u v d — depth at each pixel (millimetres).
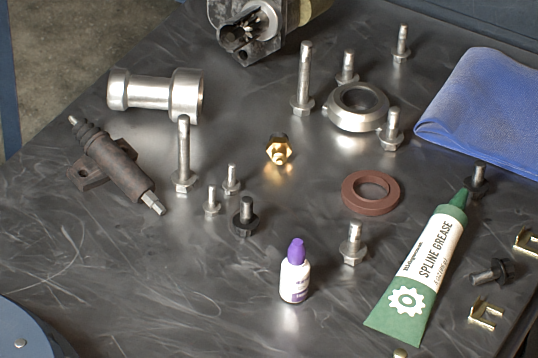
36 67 2828
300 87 1377
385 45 1494
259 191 1312
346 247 1241
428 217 1295
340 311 1202
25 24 2937
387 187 1312
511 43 1559
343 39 1499
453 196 1319
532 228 1291
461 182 1334
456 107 1388
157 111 1393
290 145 1342
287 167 1339
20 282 1210
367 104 1409
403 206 1305
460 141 1362
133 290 1209
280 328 1184
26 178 1310
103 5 3001
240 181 1321
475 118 1392
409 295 1199
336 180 1328
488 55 1457
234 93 1421
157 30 1496
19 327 1071
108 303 1196
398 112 1336
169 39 1485
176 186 1301
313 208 1297
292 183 1322
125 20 2964
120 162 1283
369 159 1353
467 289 1228
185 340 1169
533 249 1267
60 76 2810
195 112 1347
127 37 2919
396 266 1245
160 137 1364
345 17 1529
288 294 1197
